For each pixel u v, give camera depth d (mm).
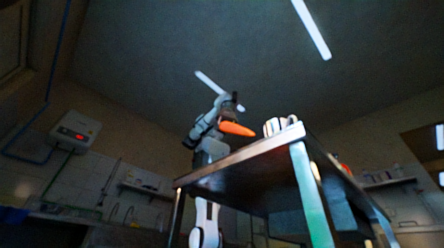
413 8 1901
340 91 2814
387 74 2538
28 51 1672
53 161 2252
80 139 2255
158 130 3634
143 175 3009
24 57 1682
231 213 4123
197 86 2867
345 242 2363
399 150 2628
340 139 3312
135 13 2064
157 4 1982
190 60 2507
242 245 3144
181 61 2526
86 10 2056
